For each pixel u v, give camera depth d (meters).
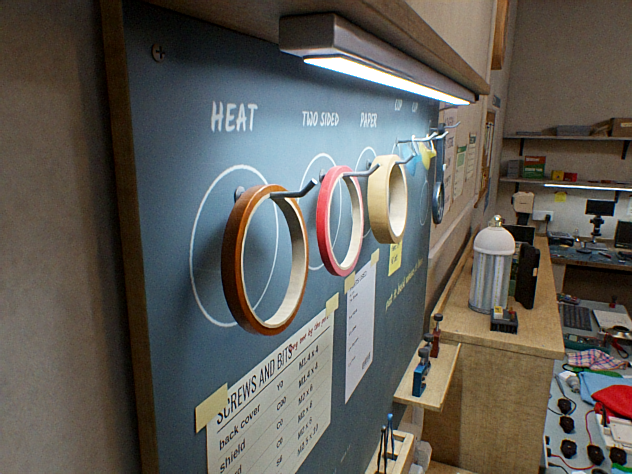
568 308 2.276
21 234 0.184
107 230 0.223
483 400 1.044
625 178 3.457
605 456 1.275
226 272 0.251
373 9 0.217
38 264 0.192
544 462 1.102
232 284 0.251
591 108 3.448
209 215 0.265
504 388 1.019
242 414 0.324
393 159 0.502
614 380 1.610
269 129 0.316
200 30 0.241
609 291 3.662
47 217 0.194
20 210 0.183
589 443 1.304
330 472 0.521
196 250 0.258
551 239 3.485
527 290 1.160
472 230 2.072
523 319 1.107
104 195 0.219
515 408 1.018
